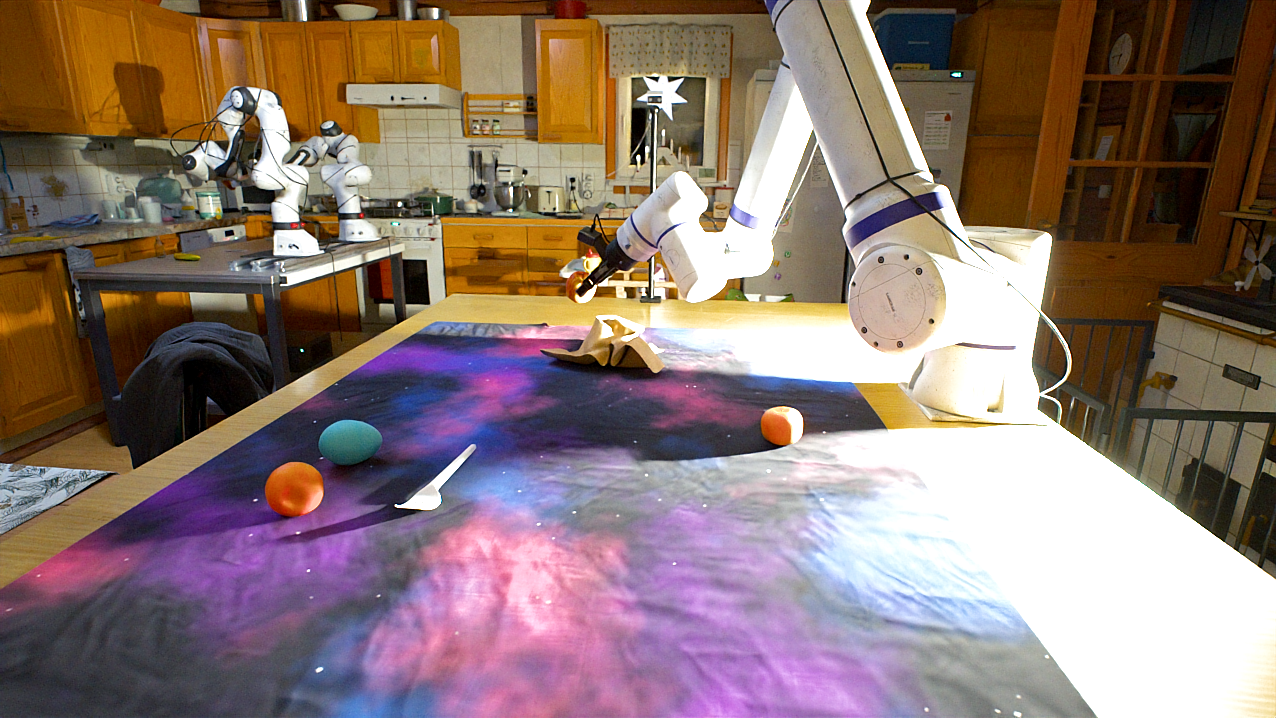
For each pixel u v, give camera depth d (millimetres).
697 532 764
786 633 600
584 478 893
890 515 805
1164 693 534
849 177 1033
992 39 3917
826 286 4275
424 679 542
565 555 717
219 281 2844
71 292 3174
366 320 4655
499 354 1467
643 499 838
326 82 4499
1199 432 2188
